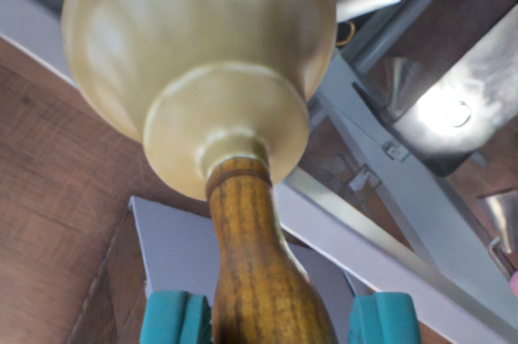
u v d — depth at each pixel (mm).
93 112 1318
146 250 1288
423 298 497
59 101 1295
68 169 1369
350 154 1476
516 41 618
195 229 1416
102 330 1377
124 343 1265
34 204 1394
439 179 773
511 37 615
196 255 1348
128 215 1392
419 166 766
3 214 1392
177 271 1282
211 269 1335
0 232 1412
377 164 814
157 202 1435
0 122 1293
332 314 1405
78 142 1344
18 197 1379
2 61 1237
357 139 858
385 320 148
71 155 1355
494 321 556
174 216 1417
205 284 1290
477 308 546
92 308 1461
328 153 1465
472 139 663
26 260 1457
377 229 499
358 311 154
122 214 1445
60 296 1521
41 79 1267
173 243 1344
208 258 1358
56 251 1460
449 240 696
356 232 457
